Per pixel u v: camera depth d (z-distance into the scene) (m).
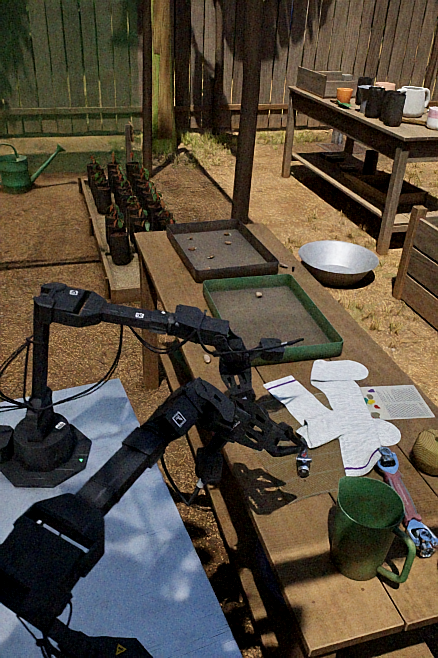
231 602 1.698
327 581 0.968
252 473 1.173
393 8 6.644
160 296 1.809
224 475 1.863
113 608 1.030
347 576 0.971
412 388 1.439
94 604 1.035
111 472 0.712
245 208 2.780
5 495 1.241
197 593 1.061
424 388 2.639
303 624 0.902
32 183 4.792
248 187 2.730
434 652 1.594
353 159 5.206
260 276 1.843
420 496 1.137
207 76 6.460
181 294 1.822
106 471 0.713
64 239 3.951
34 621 0.608
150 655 0.952
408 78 7.142
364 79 4.232
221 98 6.631
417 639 1.420
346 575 0.972
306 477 1.167
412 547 0.875
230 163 5.662
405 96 3.641
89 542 0.637
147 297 2.311
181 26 6.121
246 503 1.118
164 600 1.047
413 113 3.965
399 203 4.145
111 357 2.758
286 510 1.094
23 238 3.939
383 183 4.566
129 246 3.769
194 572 1.098
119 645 0.892
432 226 3.017
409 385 1.450
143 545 1.146
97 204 4.222
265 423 0.844
